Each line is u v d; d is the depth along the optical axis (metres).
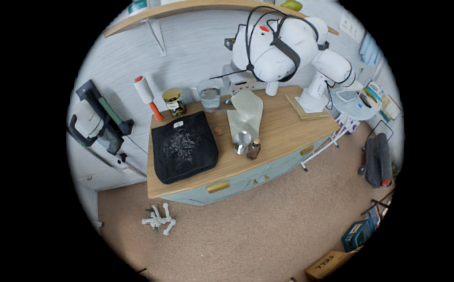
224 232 0.840
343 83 0.266
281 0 0.279
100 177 0.700
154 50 0.320
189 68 0.441
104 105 0.313
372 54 0.509
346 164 1.224
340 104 0.545
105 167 0.604
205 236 0.807
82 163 0.440
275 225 0.875
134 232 0.702
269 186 1.103
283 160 0.534
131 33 0.223
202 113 0.459
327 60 0.229
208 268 0.618
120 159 0.596
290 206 0.976
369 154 1.080
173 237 0.764
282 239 0.789
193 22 0.296
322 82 0.424
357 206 0.863
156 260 0.578
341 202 0.937
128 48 0.259
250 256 0.706
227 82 0.277
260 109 0.489
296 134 0.469
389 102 0.970
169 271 0.532
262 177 0.701
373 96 0.673
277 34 0.156
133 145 0.633
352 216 0.804
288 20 0.166
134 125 0.531
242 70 0.213
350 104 0.564
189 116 0.446
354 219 0.774
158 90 0.457
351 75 0.238
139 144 0.651
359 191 0.974
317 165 1.233
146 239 0.693
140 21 0.152
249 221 0.904
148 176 0.340
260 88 0.677
